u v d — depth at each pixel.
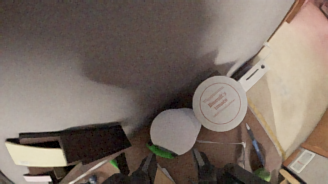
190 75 0.250
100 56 0.077
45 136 0.078
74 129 0.125
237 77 0.994
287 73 0.809
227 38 0.198
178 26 0.103
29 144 0.058
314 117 0.620
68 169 0.142
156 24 0.086
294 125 0.719
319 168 0.268
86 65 0.073
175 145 0.141
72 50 0.055
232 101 0.154
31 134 0.061
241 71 0.981
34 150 0.063
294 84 0.768
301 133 0.668
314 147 0.449
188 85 0.308
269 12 0.204
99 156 0.135
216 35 0.163
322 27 0.559
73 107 0.095
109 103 0.139
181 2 0.078
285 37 0.833
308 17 0.670
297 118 0.715
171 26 0.098
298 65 0.760
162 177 0.279
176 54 0.146
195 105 0.172
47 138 0.081
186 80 0.262
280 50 0.853
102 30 0.061
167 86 0.221
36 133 0.068
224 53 0.268
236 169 0.064
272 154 0.202
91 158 0.121
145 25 0.080
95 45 0.066
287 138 0.729
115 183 0.060
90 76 0.085
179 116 0.159
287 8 0.277
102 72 0.091
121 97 0.148
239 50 0.343
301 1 0.442
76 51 0.058
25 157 0.054
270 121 0.827
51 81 0.057
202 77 0.330
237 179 0.055
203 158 0.099
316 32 0.628
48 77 0.052
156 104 0.273
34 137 0.063
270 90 0.865
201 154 0.107
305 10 0.681
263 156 0.210
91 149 0.131
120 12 0.059
